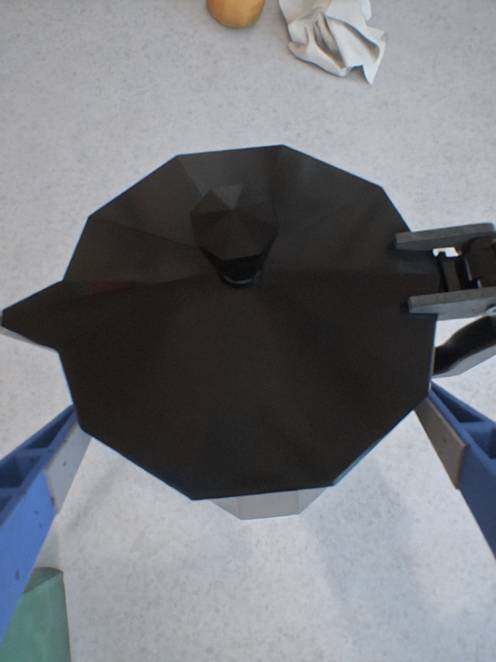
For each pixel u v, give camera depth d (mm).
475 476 105
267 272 124
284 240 130
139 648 452
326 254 132
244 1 567
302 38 590
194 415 121
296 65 603
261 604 462
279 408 121
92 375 129
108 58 602
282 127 582
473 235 138
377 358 126
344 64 569
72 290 137
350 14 553
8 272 535
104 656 450
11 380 508
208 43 609
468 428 115
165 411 123
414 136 582
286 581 467
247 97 591
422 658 453
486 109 592
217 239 104
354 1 557
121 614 458
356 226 140
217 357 122
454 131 585
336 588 466
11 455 115
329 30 568
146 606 460
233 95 592
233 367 121
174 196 146
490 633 459
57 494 114
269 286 123
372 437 123
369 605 463
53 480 112
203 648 453
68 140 574
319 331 124
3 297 529
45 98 587
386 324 130
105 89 591
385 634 457
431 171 572
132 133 578
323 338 124
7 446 492
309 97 593
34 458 116
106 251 142
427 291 137
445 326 528
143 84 594
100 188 560
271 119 585
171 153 572
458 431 114
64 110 584
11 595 93
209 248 104
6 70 596
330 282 129
